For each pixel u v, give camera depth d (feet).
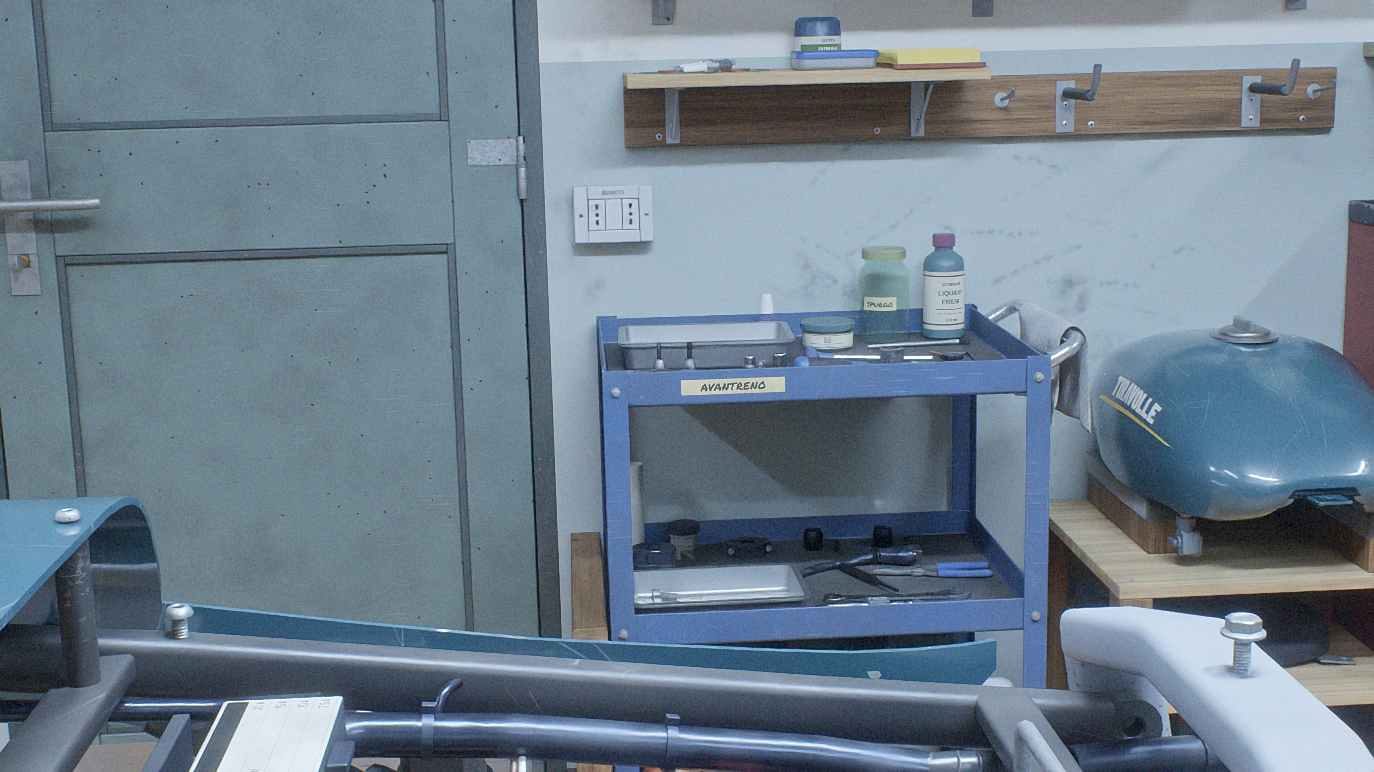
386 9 8.568
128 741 9.148
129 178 8.607
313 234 8.715
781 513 9.130
